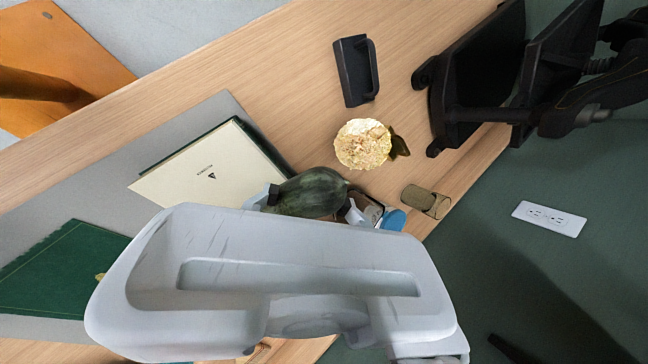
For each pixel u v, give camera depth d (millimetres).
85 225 215
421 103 468
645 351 289
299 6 256
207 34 857
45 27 630
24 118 670
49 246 204
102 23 695
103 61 719
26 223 192
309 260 107
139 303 66
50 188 192
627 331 308
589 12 365
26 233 194
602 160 509
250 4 900
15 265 196
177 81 217
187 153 203
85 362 267
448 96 429
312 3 263
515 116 349
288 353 484
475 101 501
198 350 69
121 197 224
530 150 629
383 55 357
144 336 59
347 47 287
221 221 110
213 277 87
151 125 218
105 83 740
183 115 228
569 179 512
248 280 90
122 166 215
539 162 585
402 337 91
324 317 83
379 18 326
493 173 628
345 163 334
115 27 714
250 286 88
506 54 503
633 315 317
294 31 263
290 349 489
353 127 298
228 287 85
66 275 220
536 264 417
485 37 423
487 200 571
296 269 103
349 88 314
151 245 85
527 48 308
